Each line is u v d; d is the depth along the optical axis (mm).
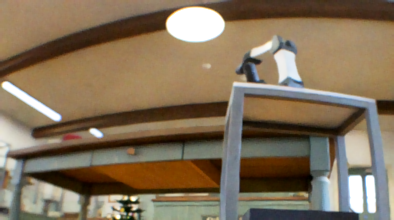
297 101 927
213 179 1780
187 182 1799
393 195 5524
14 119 4593
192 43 3205
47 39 2614
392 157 5690
